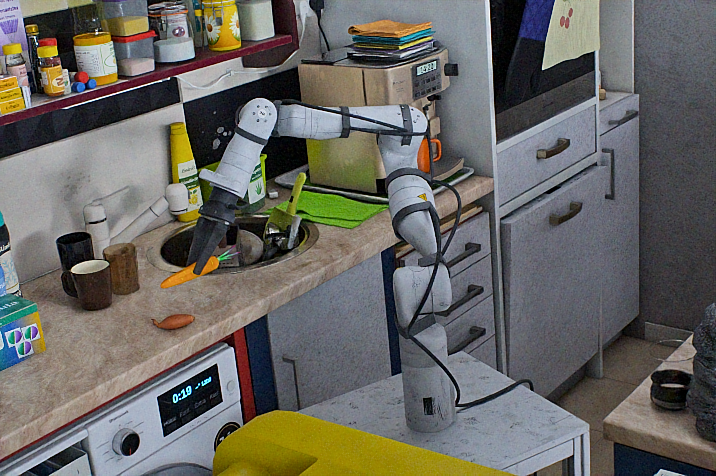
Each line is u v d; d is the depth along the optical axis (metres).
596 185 3.405
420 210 2.101
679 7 3.486
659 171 3.719
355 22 3.102
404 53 2.745
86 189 2.628
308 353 2.478
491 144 2.940
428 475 0.931
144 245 2.699
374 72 2.730
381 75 2.719
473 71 2.900
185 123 2.847
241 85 2.987
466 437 2.057
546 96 3.138
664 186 3.726
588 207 3.392
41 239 2.547
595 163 3.461
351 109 2.245
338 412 2.192
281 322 2.388
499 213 3.025
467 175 2.946
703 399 1.605
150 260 2.584
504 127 2.980
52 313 2.336
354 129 2.215
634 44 3.625
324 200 2.879
